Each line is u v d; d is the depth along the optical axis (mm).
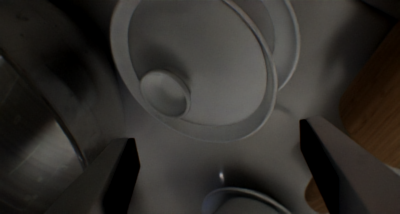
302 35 248
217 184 381
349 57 243
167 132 369
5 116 411
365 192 79
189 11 193
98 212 90
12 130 412
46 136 411
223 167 362
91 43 278
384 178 83
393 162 201
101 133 262
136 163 122
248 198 340
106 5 310
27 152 410
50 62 234
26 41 228
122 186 104
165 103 213
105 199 94
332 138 104
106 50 325
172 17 196
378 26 224
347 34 235
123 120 297
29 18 237
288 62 239
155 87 211
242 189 327
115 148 116
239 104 211
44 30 240
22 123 413
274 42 233
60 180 393
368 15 223
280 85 246
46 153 408
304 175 320
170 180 415
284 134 304
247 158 339
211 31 191
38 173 402
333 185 91
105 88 270
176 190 421
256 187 357
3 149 408
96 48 283
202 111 217
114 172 105
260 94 211
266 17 222
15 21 230
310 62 257
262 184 350
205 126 249
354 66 245
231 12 191
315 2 233
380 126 194
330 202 93
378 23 223
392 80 183
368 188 80
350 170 87
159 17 200
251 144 327
